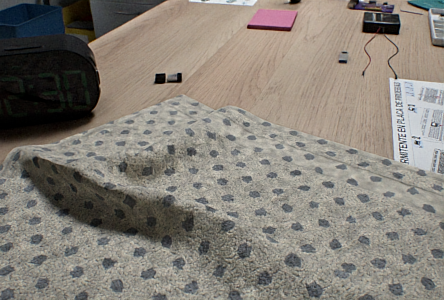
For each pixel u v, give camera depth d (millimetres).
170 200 331
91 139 464
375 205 366
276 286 281
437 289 292
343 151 437
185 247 322
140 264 315
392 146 452
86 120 510
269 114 515
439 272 304
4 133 487
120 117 515
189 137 429
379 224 346
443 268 307
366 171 407
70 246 332
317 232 340
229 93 566
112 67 647
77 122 506
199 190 387
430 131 475
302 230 342
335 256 319
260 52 692
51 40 487
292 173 407
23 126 496
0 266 316
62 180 383
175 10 909
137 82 600
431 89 565
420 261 313
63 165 367
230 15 872
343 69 628
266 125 483
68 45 477
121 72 631
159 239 333
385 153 441
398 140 460
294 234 338
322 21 828
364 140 463
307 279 280
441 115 506
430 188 384
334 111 519
